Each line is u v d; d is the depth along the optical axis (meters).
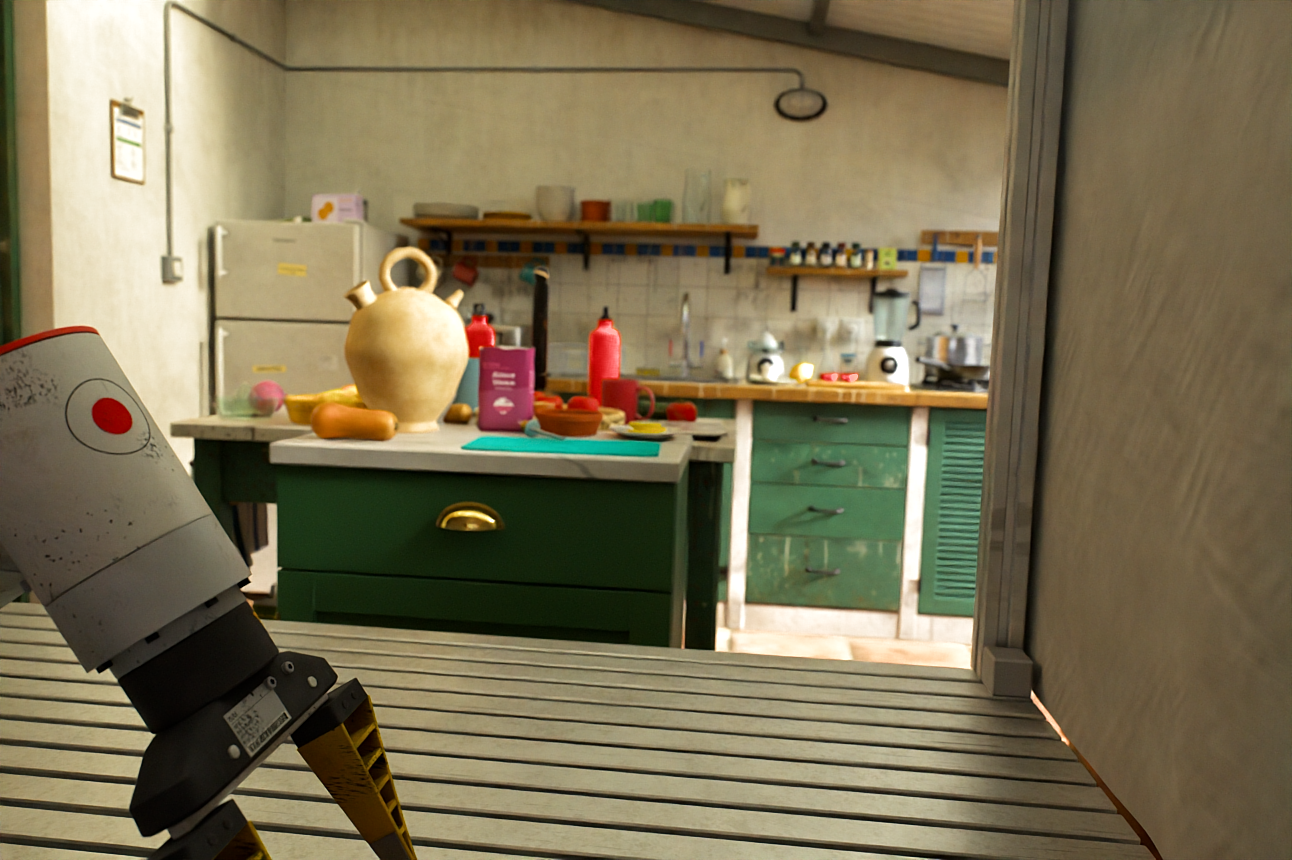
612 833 0.639
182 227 3.436
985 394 3.407
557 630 1.444
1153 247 0.688
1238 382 0.555
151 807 0.388
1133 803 0.685
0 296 2.781
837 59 3.895
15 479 0.401
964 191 3.887
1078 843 0.645
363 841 0.619
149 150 3.228
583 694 0.880
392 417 1.509
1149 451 0.681
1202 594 0.586
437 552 1.446
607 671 0.950
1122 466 0.727
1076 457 0.826
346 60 4.115
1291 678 0.500
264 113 3.982
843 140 3.921
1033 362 0.915
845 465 3.457
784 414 3.464
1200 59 0.630
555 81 4.026
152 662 0.415
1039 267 0.907
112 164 3.032
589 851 0.616
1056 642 0.859
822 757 0.764
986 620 0.942
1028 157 0.900
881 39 3.799
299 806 0.661
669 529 1.404
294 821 0.641
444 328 1.599
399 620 1.470
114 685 0.875
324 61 4.125
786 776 0.729
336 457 1.438
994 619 0.941
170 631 0.417
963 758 0.771
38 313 2.816
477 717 0.821
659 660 0.986
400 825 0.504
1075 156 0.867
